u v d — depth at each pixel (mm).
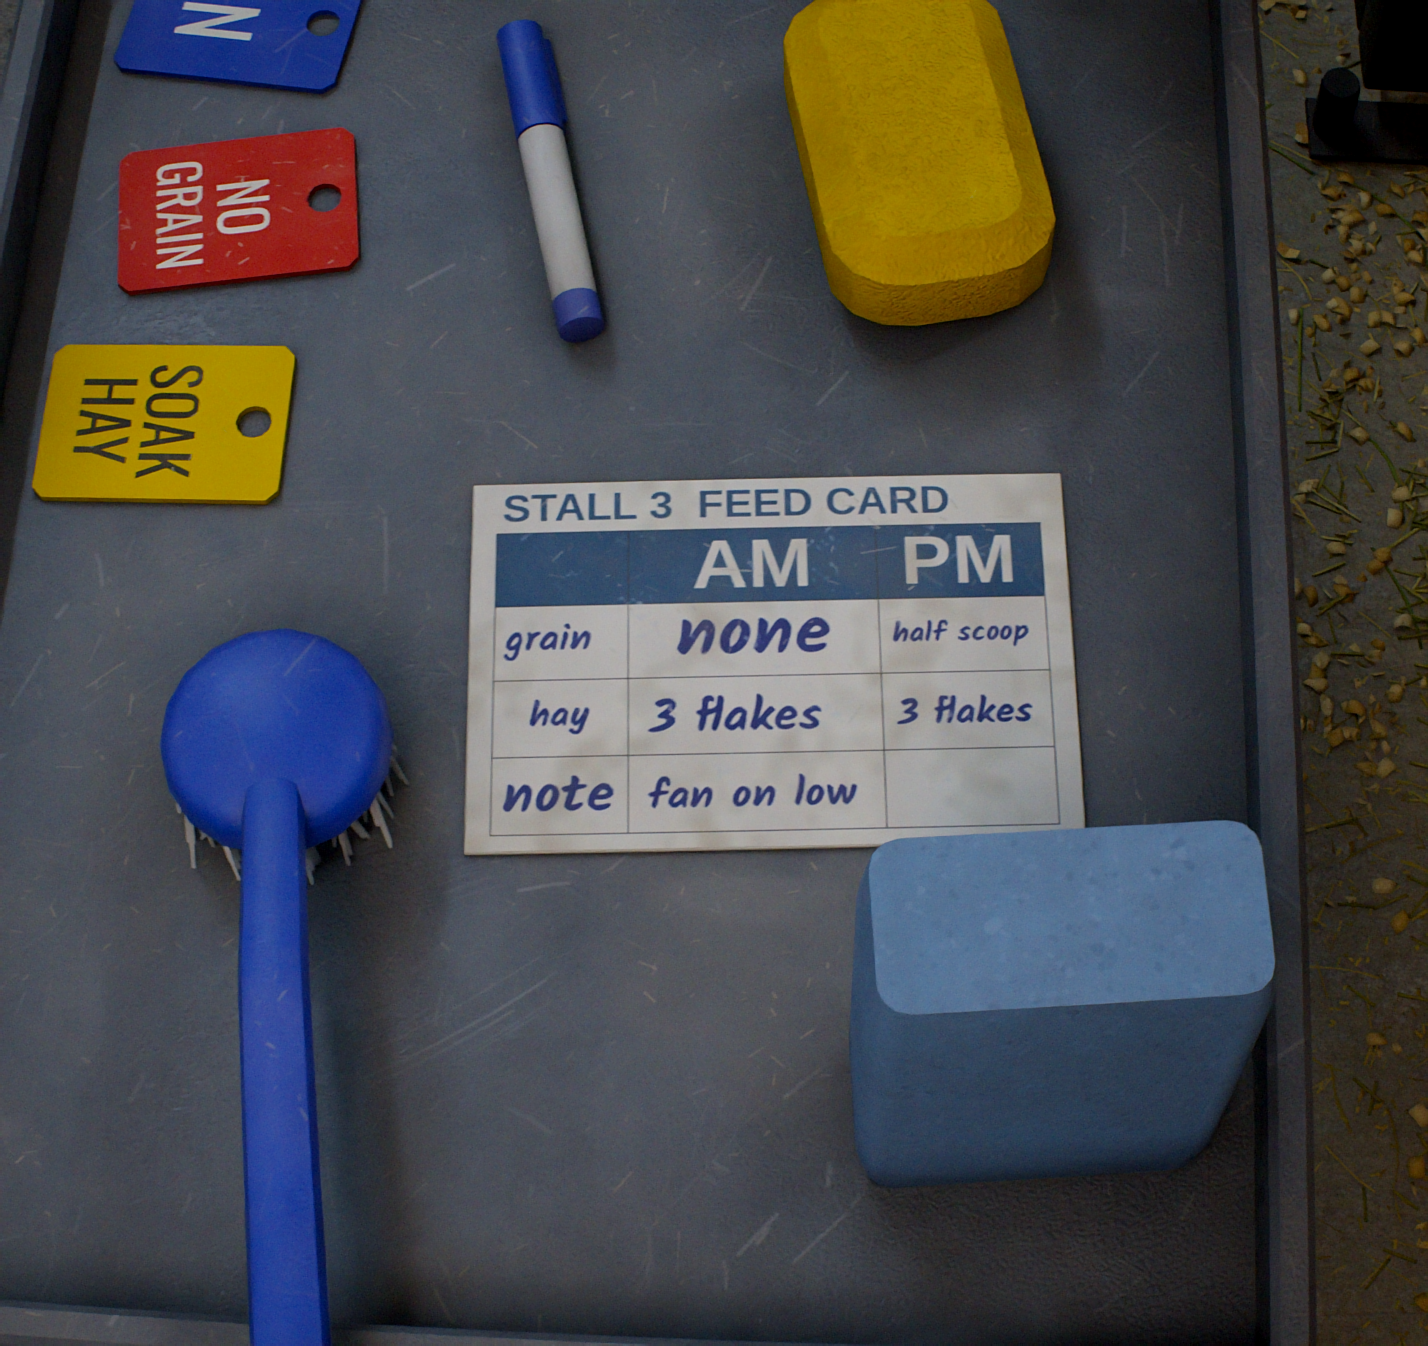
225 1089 940
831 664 994
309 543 1022
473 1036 946
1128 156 1081
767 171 1081
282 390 1044
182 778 935
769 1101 934
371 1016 949
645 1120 933
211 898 968
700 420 1038
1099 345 1047
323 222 1074
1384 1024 1773
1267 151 1041
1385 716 1859
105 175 1090
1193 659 994
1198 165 1078
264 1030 875
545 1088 938
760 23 1110
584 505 1022
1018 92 1046
